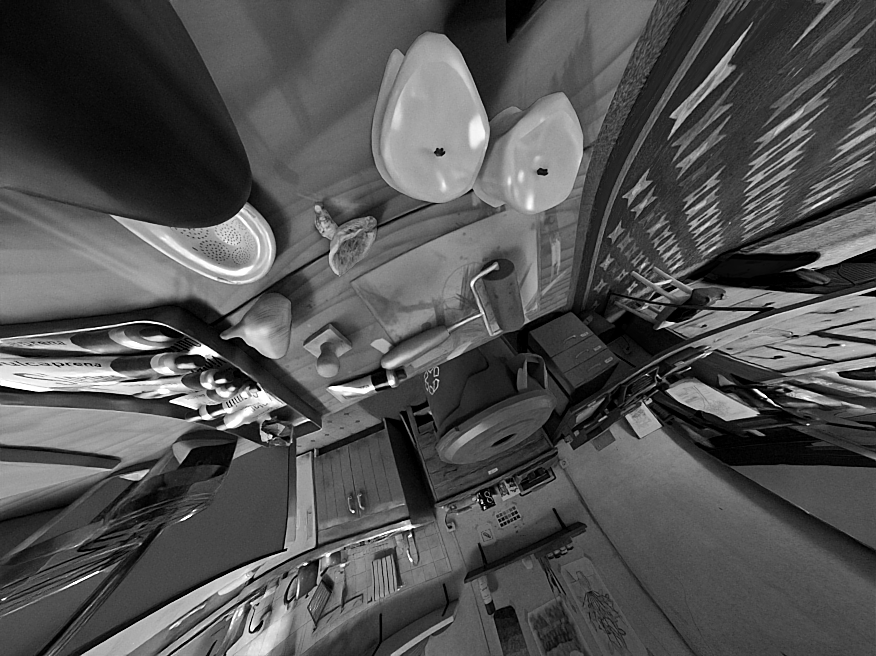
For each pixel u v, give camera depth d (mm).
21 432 241
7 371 180
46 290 167
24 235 150
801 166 1401
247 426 334
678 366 1162
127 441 285
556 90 167
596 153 866
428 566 1589
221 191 53
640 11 165
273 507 837
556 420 2031
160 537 566
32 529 326
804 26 903
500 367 894
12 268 159
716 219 1487
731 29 807
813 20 904
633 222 1226
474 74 145
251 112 129
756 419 1136
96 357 181
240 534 693
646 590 1265
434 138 116
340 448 1858
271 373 285
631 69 743
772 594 1245
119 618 525
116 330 175
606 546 1378
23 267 159
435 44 96
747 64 895
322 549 1369
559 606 1240
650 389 1257
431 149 121
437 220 219
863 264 1734
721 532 1338
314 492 1681
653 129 892
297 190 157
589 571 1338
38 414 231
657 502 1435
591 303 1740
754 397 1179
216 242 160
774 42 891
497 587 1411
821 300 1124
